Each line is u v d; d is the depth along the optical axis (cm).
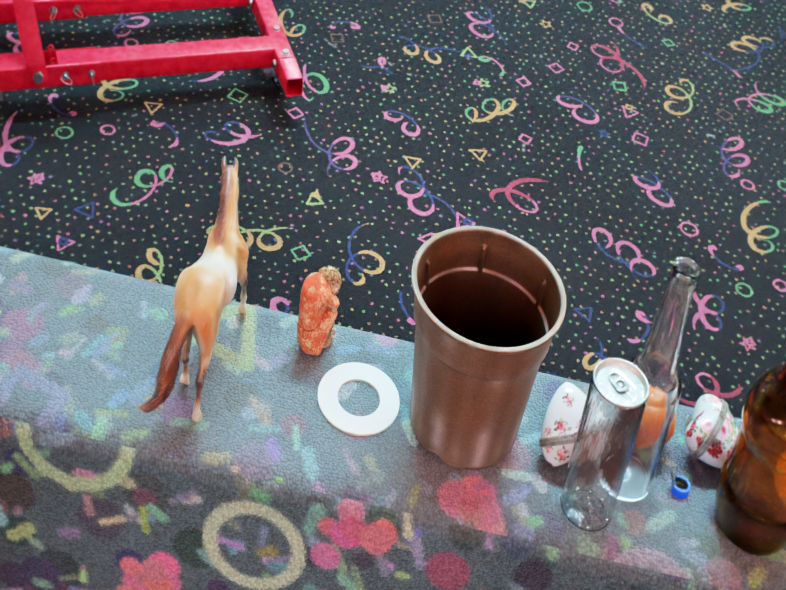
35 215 284.9
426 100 341.7
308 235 294.4
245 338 133.4
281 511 122.6
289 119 325.9
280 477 121.7
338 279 129.9
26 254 137.7
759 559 122.8
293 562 126.4
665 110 356.5
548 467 127.1
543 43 372.3
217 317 119.7
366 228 299.5
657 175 333.3
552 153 333.1
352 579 126.6
